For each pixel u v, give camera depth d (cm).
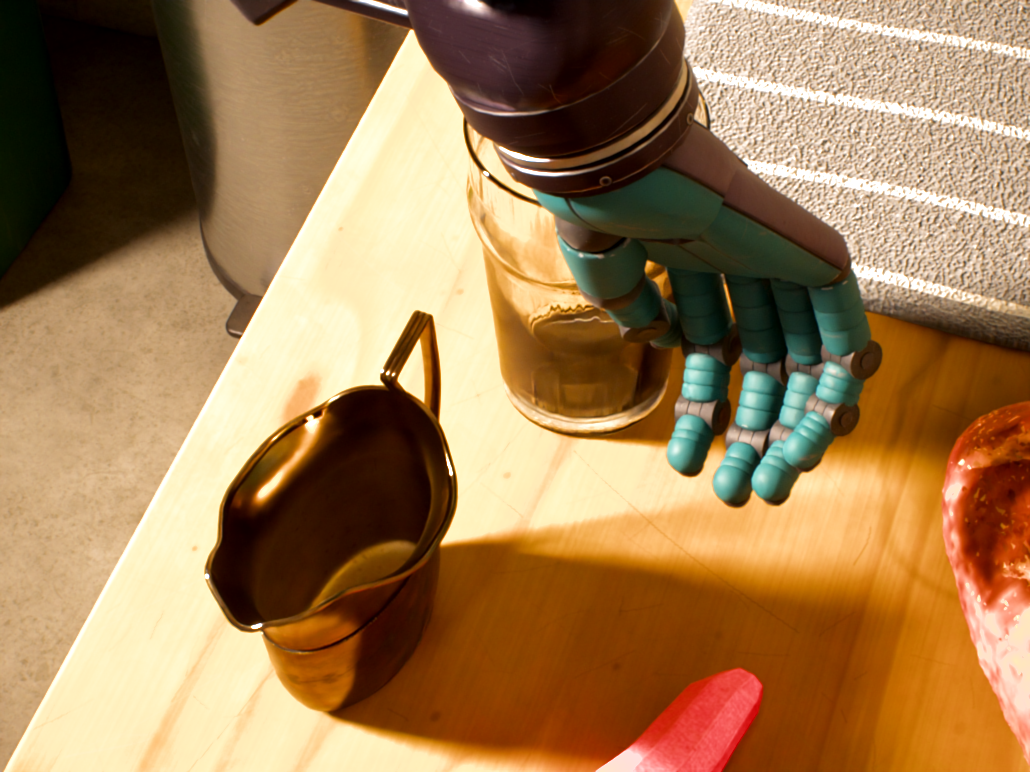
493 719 76.0
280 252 188.7
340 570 79.3
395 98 94.5
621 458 82.7
